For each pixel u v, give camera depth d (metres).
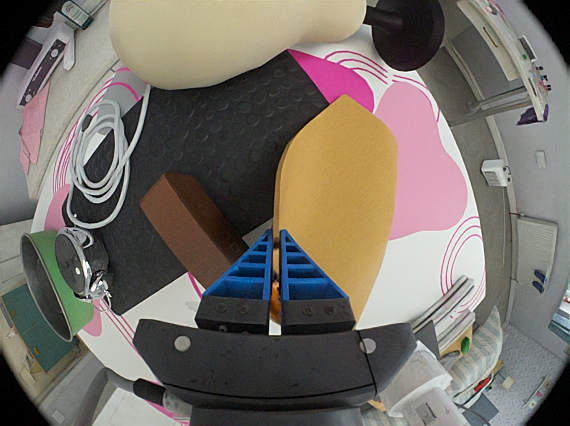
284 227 0.175
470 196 0.235
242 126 0.204
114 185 0.197
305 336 0.055
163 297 0.234
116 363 0.259
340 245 0.186
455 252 0.248
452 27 0.598
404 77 0.205
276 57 0.192
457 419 0.078
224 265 0.154
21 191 0.325
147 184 0.207
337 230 0.189
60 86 0.173
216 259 0.153
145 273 0.224
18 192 0.303
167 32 0.069
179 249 0.150
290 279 0.087
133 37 0.062
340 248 0.185
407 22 0.112
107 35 0.170
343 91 0.207
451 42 0.773
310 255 0.181
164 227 0.147
